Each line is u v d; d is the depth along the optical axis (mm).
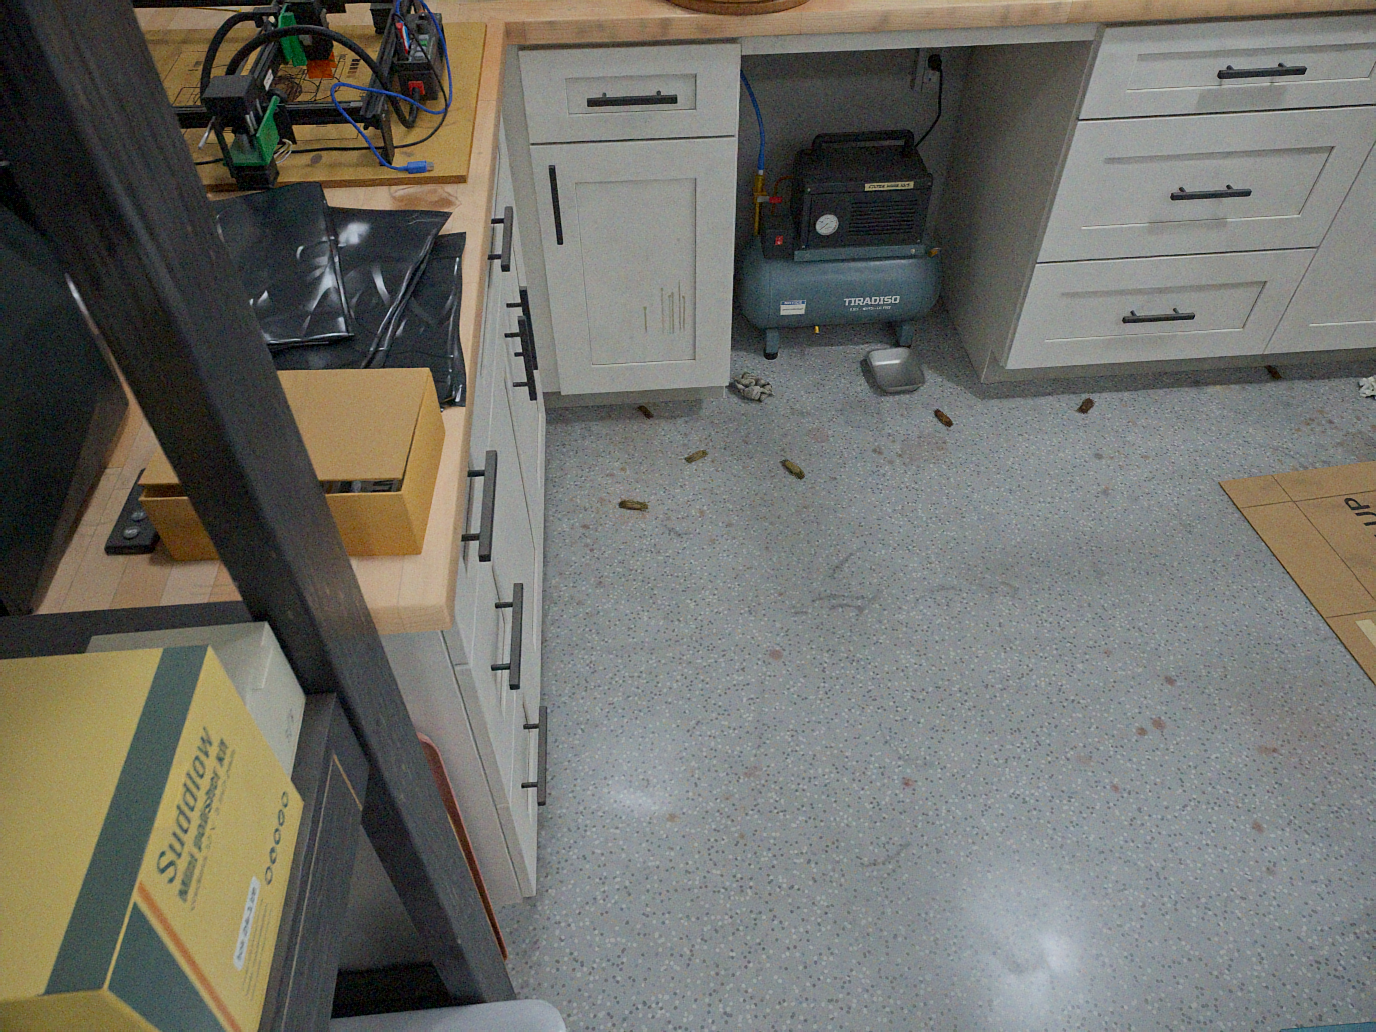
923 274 2362
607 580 2010
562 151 1818
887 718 1791
